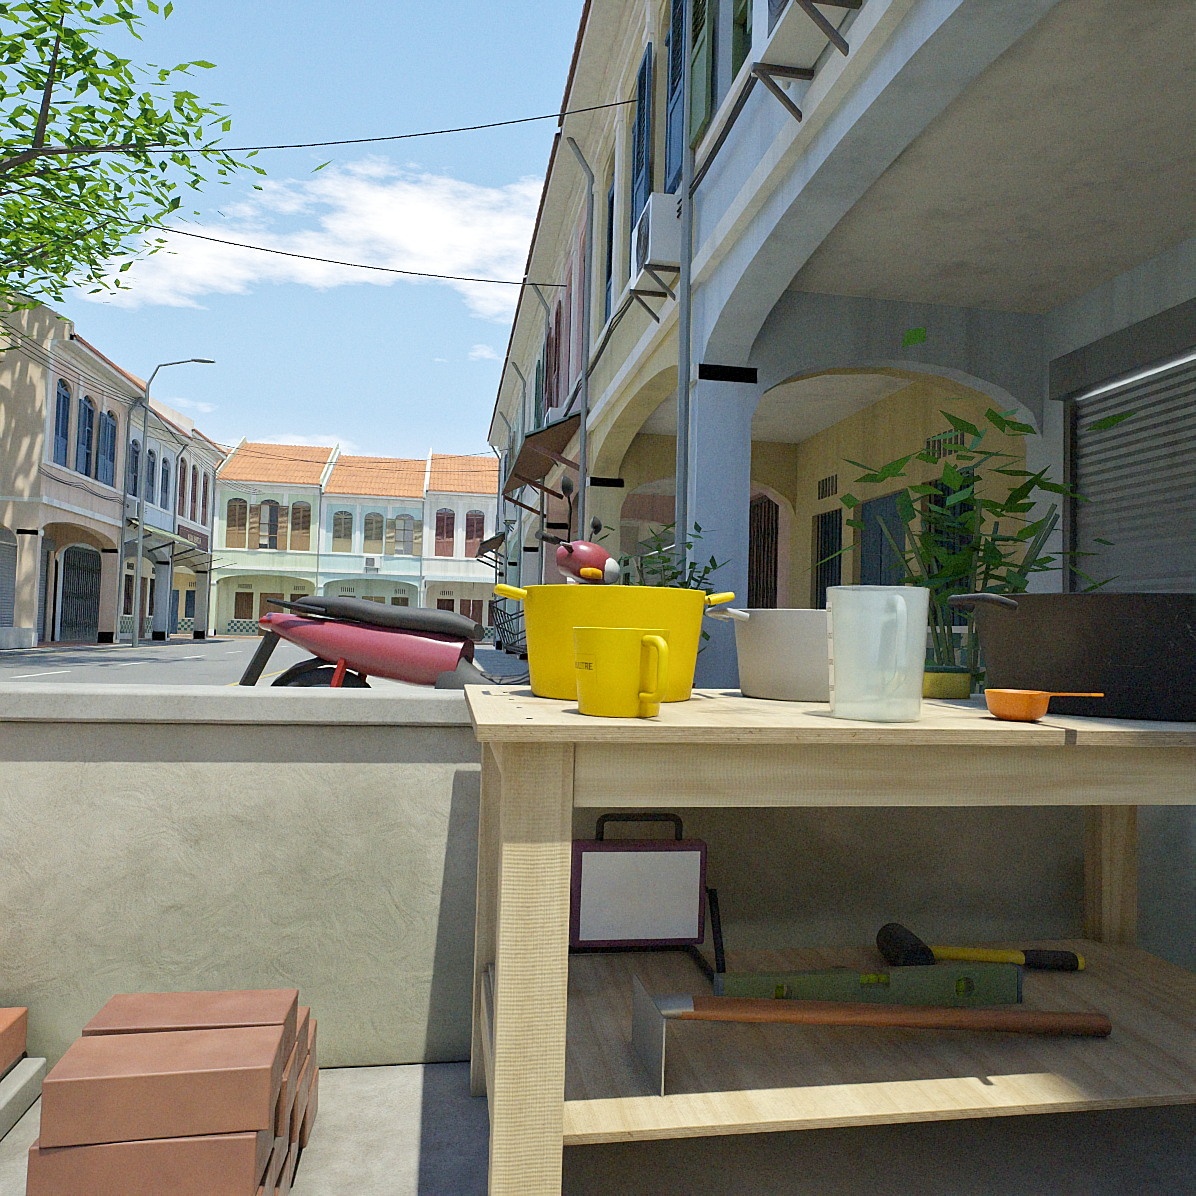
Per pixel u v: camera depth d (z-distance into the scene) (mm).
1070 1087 1055
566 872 917
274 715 1447
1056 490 2546
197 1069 918
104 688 1439
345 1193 1142
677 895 1338
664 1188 1171
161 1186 902
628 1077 1049
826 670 1284
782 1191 1171
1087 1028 1181
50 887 1401
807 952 1484
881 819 1635
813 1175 1208
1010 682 1256
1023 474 2600
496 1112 897
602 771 933
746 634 1339
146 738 1432
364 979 1474
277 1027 1018
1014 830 1678
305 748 1472
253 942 1448
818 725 952
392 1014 1480
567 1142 927
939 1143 1294
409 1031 1483
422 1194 1144
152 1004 1069
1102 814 1582
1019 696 1053
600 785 932
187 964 1430
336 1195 1137
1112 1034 1203
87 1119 893
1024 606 1207
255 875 1452
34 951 1394
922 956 1373
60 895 1403
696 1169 1214
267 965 1450
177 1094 911
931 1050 1141
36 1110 1313
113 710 1407
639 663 970
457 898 1504
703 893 1346
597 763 932
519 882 909
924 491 2755
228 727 1453
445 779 1508
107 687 1462
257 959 1448
